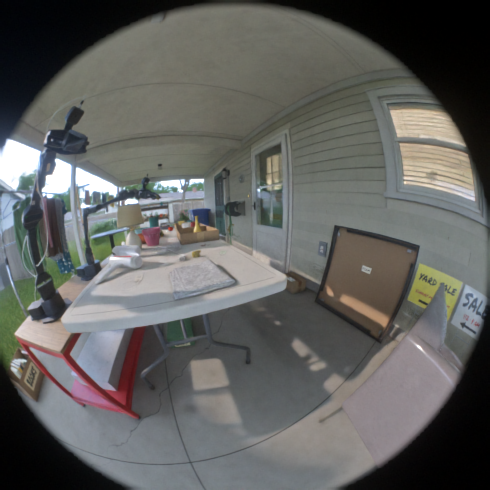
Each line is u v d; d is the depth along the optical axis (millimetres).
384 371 195
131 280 477
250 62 571
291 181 1691
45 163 132
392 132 466
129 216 756
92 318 258
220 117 1638
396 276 729
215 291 418
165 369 776
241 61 562
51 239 788
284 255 2065
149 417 420
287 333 1101
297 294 1647
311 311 1331
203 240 1038
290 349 941
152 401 528
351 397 271
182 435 363
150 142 1890
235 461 238
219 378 750
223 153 3274
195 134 2123
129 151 2162
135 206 781
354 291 1081
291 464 179
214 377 756
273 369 797
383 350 670
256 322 1261
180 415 481
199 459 236
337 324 1097
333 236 1281
